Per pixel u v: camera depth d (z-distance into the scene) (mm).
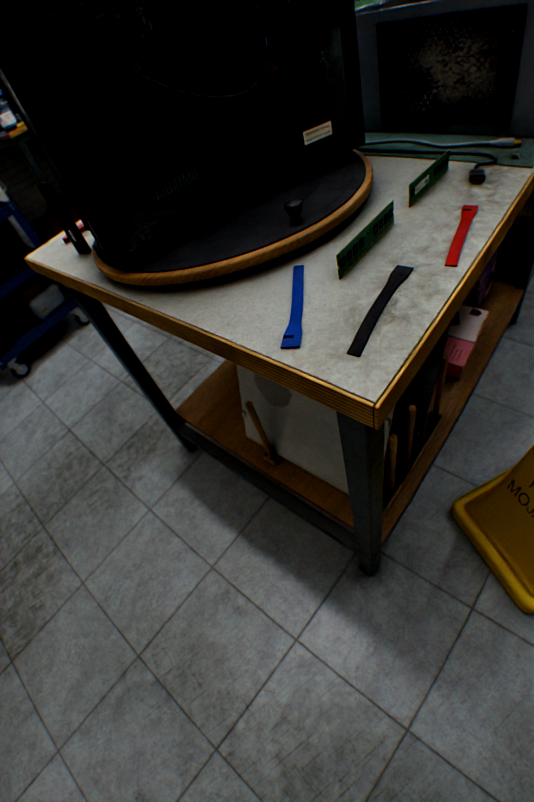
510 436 1041
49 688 890
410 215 458
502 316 1113
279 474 961
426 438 898
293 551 993
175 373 1562
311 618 877
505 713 665
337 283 399
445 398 981
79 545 1152
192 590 986
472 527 877
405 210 468
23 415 1646
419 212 458
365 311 361
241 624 904
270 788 677
